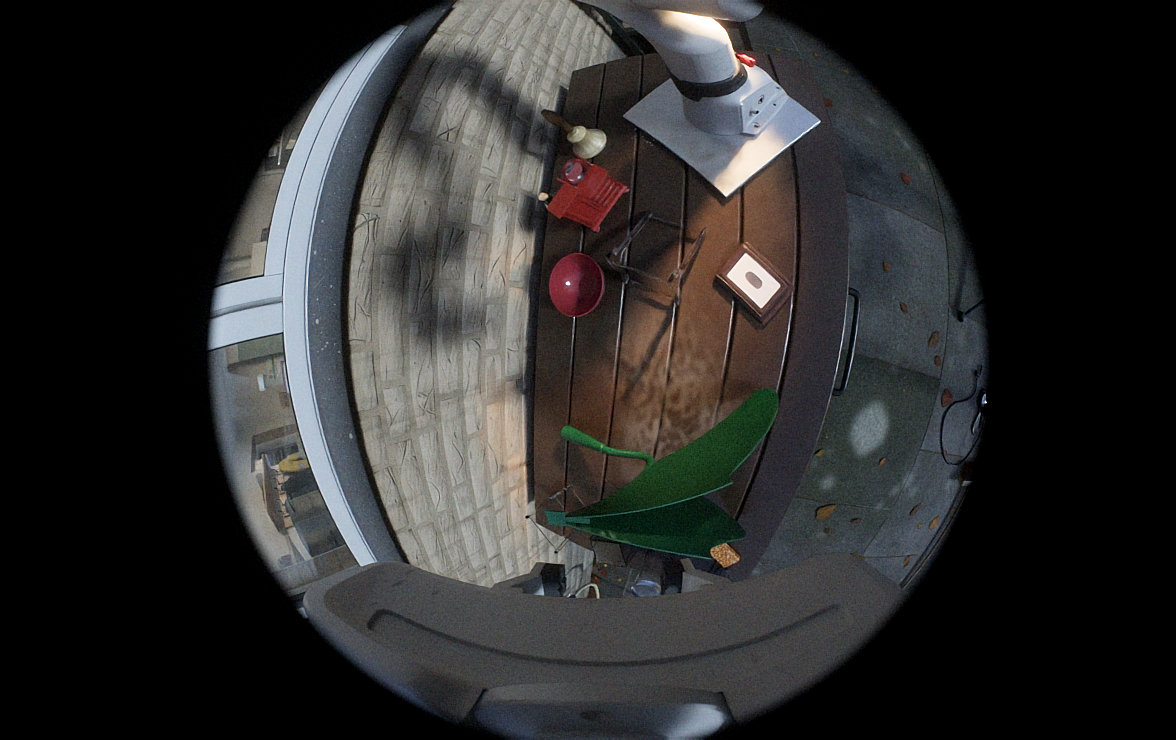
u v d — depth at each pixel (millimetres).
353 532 401
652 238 495
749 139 356
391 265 387
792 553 932
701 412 501
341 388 313
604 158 507
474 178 480
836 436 825
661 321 513
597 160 515
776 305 406
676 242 475
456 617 58
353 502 327
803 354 398
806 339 392
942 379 513
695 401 504
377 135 264
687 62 215
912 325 598
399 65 186
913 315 589
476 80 363
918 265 533
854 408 778
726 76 231
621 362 564
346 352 344
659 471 428
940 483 478
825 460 853
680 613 66
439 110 341
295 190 214
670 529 363
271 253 215
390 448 438
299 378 310
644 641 54
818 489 871
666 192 465
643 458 511
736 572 495
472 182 479
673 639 53
